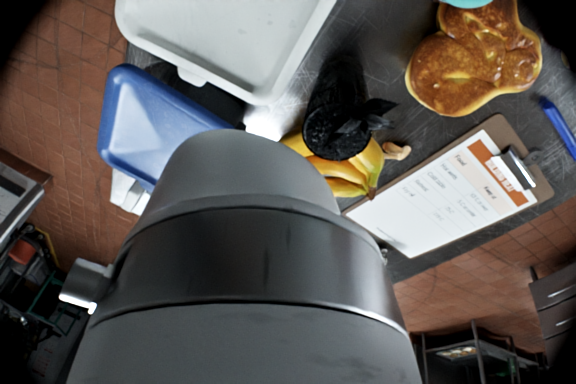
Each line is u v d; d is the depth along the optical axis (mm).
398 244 595
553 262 1887
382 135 414
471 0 129
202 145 87
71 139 1819
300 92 387
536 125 349
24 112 1697
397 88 358
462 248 574
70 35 1247
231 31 254
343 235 57
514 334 2970
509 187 431
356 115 233
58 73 1429
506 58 261
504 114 350
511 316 2630
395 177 468
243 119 436
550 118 325
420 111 375
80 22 1191
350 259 52
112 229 2673
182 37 264
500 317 2678
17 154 2066
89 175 2088
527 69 262
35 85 1512
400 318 54
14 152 2055
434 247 581
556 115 315
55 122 1721
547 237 1707
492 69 270
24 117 1731
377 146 371
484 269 2093
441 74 284
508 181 423
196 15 247
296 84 379
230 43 263
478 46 259
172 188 73
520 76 269
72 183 2216
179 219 53
